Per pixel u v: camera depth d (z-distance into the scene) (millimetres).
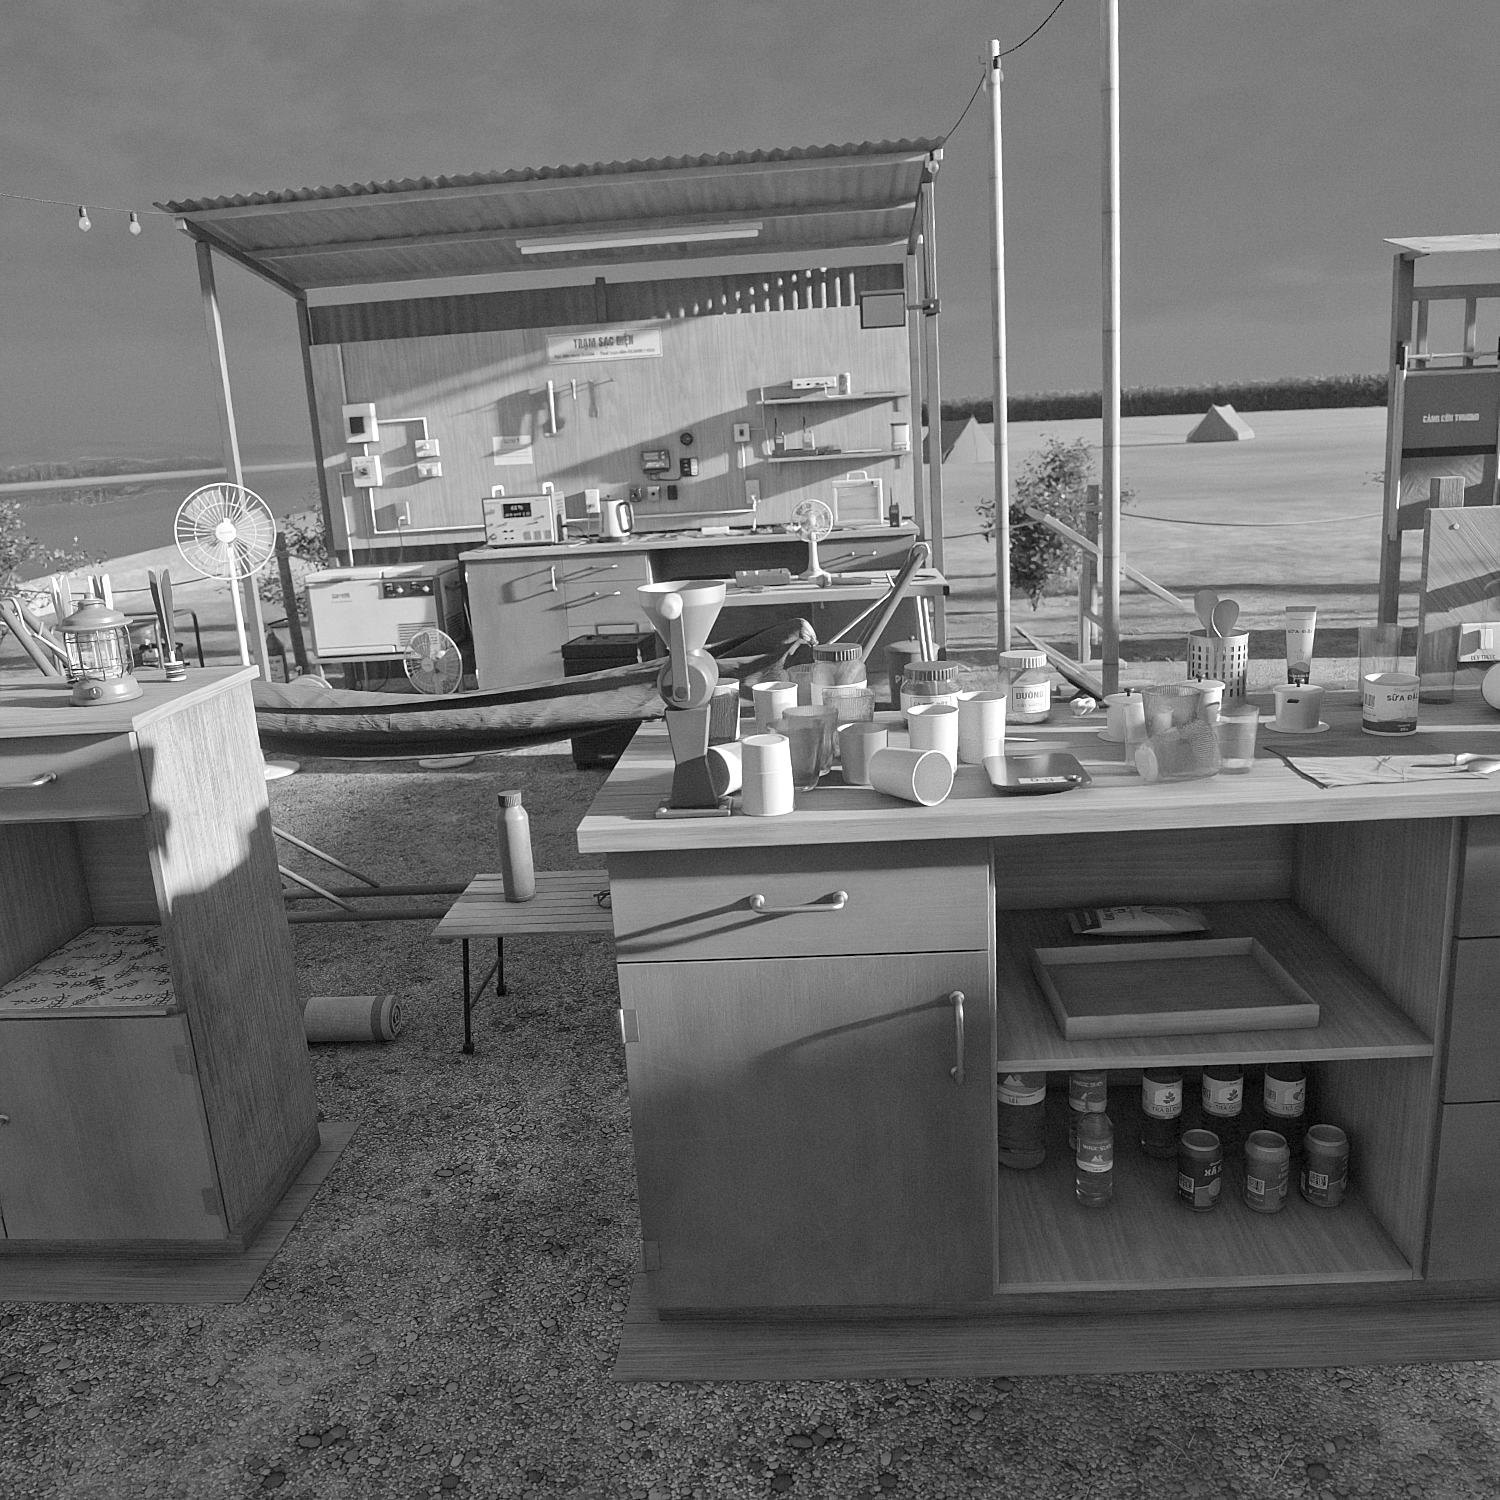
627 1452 1782
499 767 5728
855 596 5205
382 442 7407
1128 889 2410
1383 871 1972
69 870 2469
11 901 2286
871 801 1798
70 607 2256
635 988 1840
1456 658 2285
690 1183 1913
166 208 5930
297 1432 1850
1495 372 6881
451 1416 1868
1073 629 8457
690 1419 1838
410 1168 2541
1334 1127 2091
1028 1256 2009
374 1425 1857
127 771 2003
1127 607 9269
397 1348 2021
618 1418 1847
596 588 6935
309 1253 2280
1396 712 1959
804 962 1816
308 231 6416
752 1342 1985
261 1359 2009
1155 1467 1694
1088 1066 1854
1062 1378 1870
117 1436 1855
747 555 7444
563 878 3237
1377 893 1998
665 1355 1968
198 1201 2189
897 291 5827
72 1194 2201
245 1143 2300
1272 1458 1693
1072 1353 1914
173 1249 2290
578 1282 2161
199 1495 1738
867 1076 1854
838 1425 1809
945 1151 1877
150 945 2402
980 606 9755
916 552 3455
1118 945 2148
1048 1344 1937
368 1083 2900
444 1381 1942
